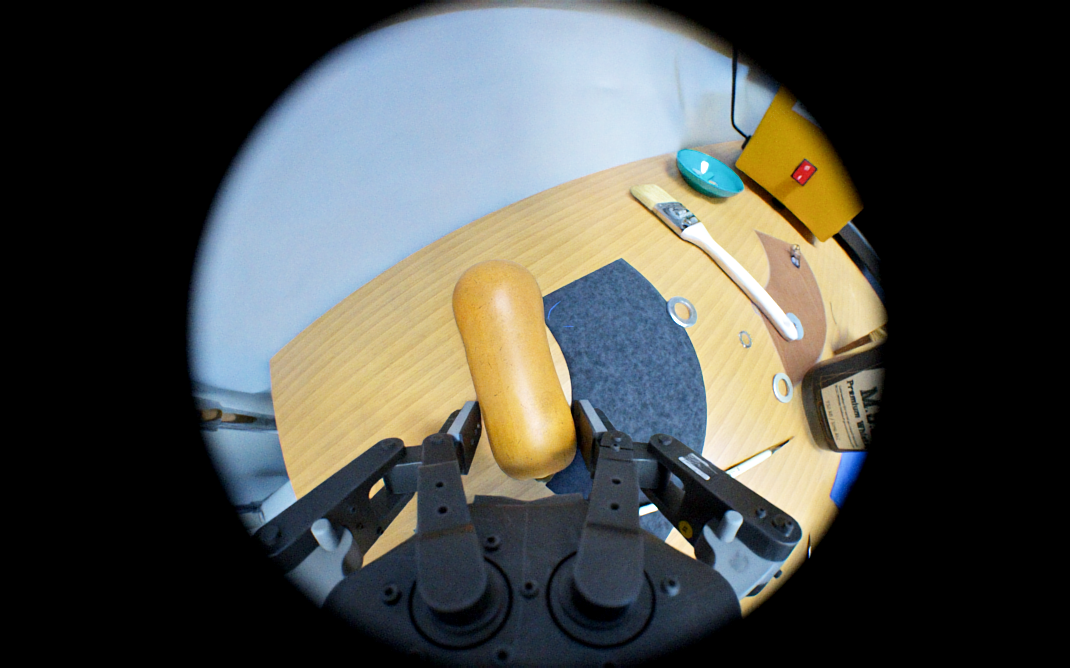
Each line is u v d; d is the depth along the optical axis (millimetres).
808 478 112
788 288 187
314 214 120
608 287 183
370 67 73
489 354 112
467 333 121
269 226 100
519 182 221
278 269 125
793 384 145
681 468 60
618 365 157
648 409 144
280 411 140
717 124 300
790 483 113
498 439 103
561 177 247
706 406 143
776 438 130
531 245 202
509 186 218
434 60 89
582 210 223
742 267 181
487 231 211
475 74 110
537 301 129
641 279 186
